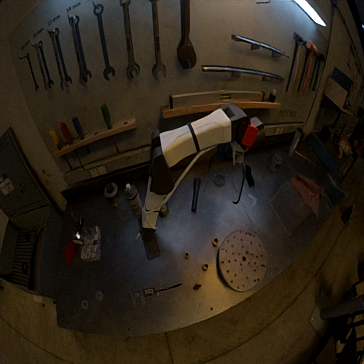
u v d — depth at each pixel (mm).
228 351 810
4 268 356
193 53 463
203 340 909
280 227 632
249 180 807
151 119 650
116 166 745
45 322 712
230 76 594
